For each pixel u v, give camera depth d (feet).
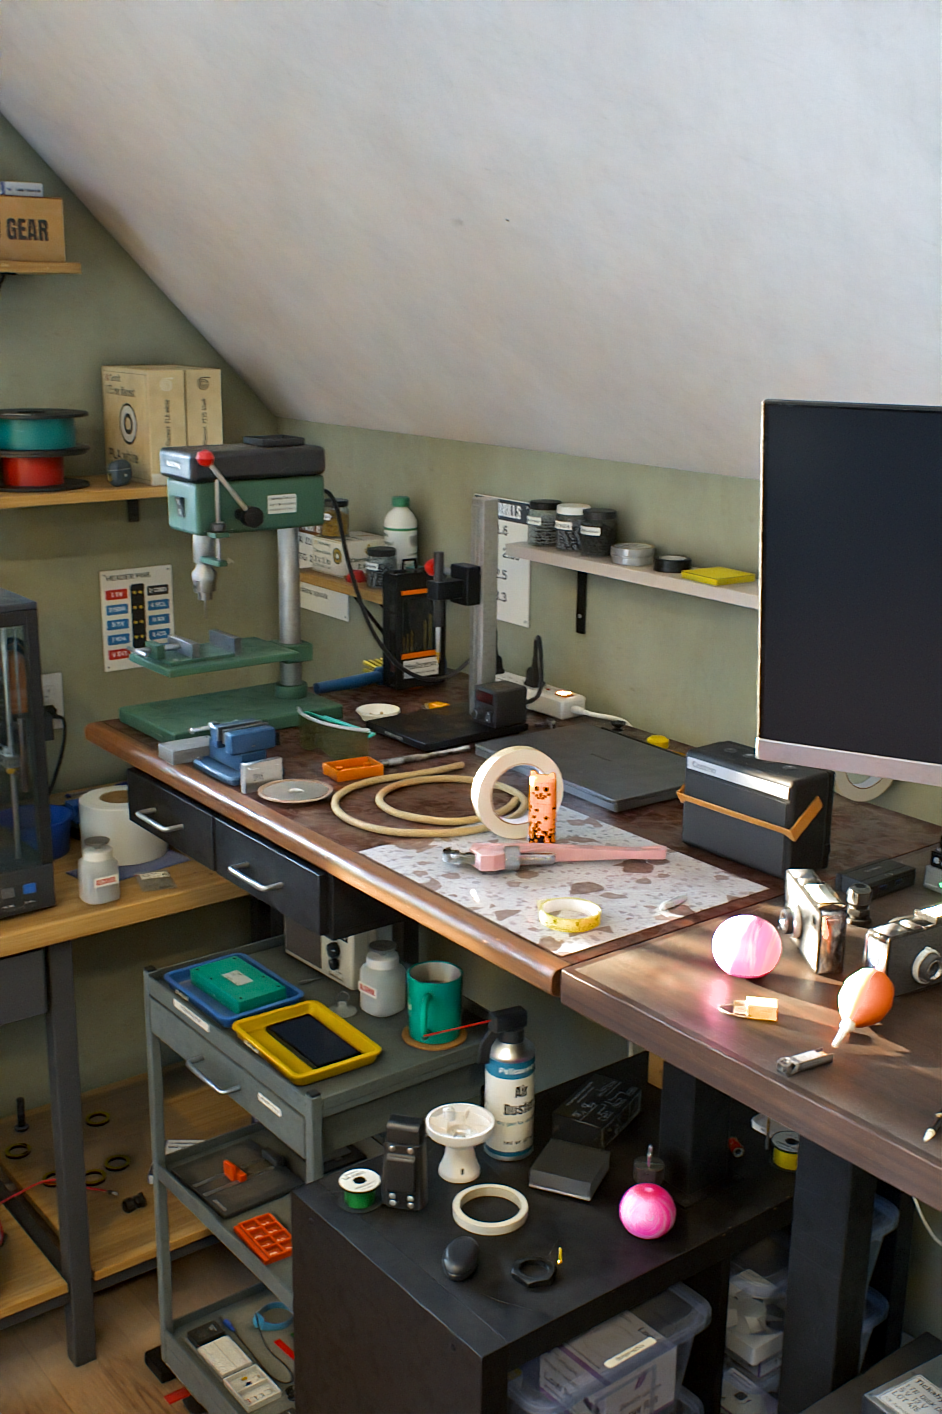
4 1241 8.994
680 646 7.792
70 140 8.743
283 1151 8.265
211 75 7.121
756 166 5.332
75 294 9.536
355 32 6.121
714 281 6.068
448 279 7.398
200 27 6.817
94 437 9.818
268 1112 6.883
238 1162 8.094
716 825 5.978
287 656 7.739
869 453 4.450
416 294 7.739
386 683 8.511
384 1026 7.374
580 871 5.848
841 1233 5.421
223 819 6.847
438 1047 7.141
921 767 4.762
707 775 5.978
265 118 7.155
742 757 5.949
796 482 4.586
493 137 6.155
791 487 4.599
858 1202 5.415
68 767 10.209
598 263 6.470
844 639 4.713
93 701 10.218
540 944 5.177
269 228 8.130
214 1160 8.109
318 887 6.215
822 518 4.593
